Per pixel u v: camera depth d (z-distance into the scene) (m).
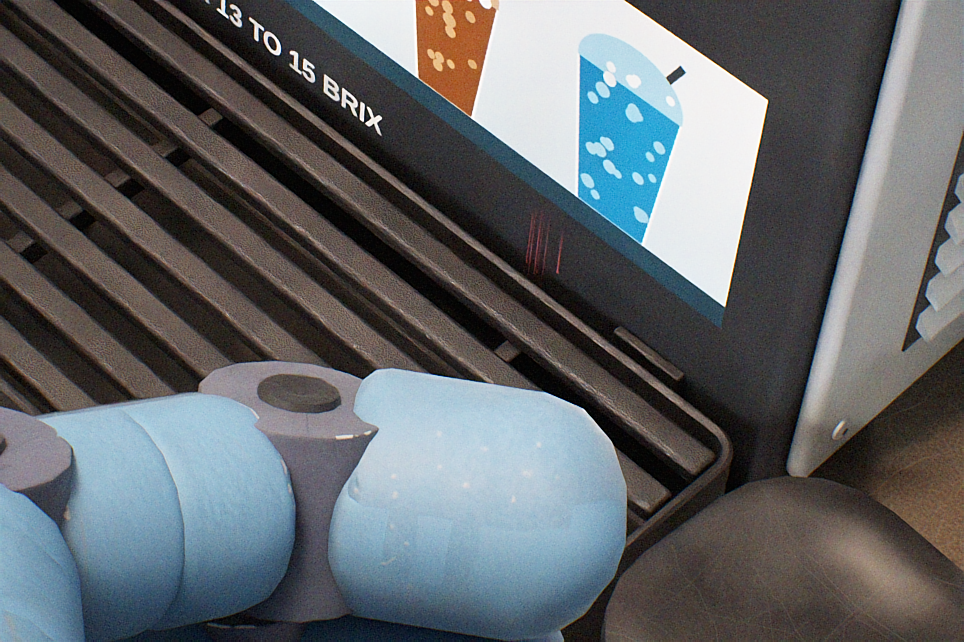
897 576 0.682
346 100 0.807
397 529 0.158
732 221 0.701
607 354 0.757
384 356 0.750
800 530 0.692
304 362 0.747
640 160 0.716
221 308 0.759
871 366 0.740
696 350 0.742
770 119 0.670
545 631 0.161
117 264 0.768
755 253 0.701
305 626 0.167
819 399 0.727
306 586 0.159
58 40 0.829
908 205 0.690
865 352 0.730
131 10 0.837
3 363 0.744
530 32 0.724
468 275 0.772
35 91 0.815
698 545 0.684
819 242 0.683
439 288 0.804
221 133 0.822
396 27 0.768
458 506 0.157
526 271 0.784
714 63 0.674
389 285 0.768
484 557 0.157
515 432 0.160
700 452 0.733
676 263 0.728
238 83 0.819
